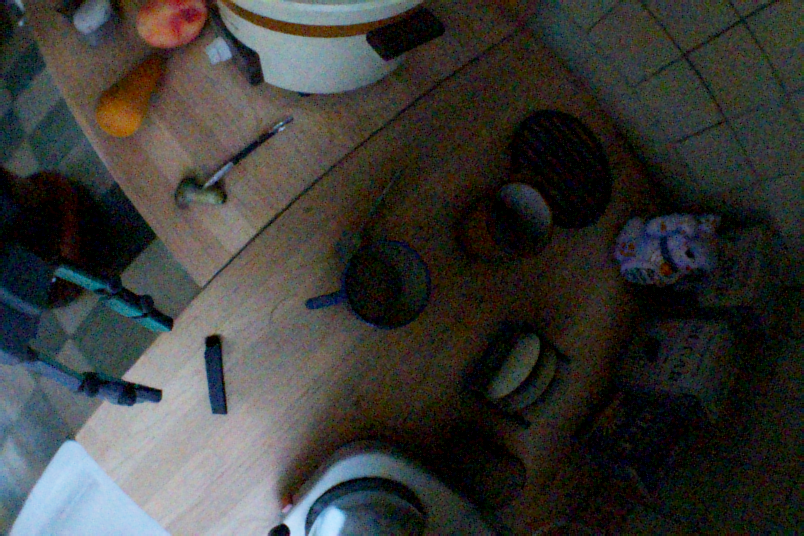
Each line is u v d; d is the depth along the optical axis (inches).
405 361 16.67
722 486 12.18
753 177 14.71
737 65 11.42
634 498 15.95
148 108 14.69
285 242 15.88
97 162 44.22
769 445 11.22
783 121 10.94
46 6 12.74
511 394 15.53
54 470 12.20
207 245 15.07
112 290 9.27
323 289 16.10
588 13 16.25
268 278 15.59
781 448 10.39
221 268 15.28
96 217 42.13
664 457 13.73
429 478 14.79
